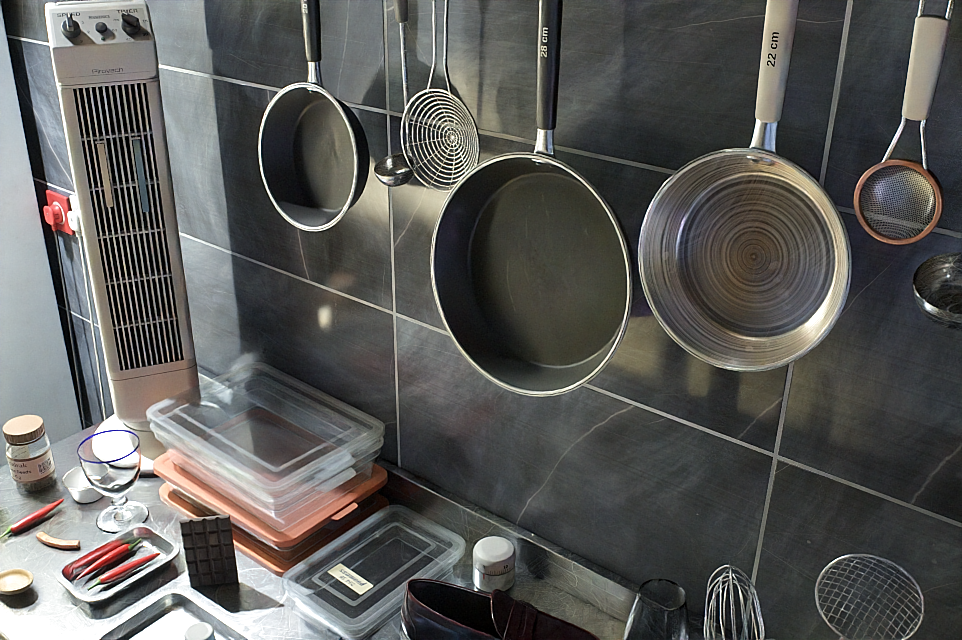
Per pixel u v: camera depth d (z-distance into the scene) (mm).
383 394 1516
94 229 1461
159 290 1543
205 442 1599
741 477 1131
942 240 893
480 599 1257
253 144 1514
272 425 1650
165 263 1528
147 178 1463
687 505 1198
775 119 864
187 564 1348
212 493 1466
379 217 1383
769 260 934
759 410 1085
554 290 1118
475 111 1203
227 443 1594
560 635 1218
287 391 1688
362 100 1325
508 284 1159
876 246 936
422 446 1497
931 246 901
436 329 1387
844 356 996
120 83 1390
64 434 2214
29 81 1919
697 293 990
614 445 1242
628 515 1268
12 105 1903
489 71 1168
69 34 1342
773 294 938
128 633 1277
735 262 957
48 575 1385
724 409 1115
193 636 973
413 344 1429
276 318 1634
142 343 1567
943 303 833
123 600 1340
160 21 1565
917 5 838
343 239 1451
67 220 1991
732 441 1123
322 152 1306
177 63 1573
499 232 1152
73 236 2018
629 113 1064
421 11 1204
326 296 1525
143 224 1489
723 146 1005
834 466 1047
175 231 1514
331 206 1317
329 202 1318
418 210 1327
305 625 1302
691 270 989
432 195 1300
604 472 1269
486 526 1431
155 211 1514
